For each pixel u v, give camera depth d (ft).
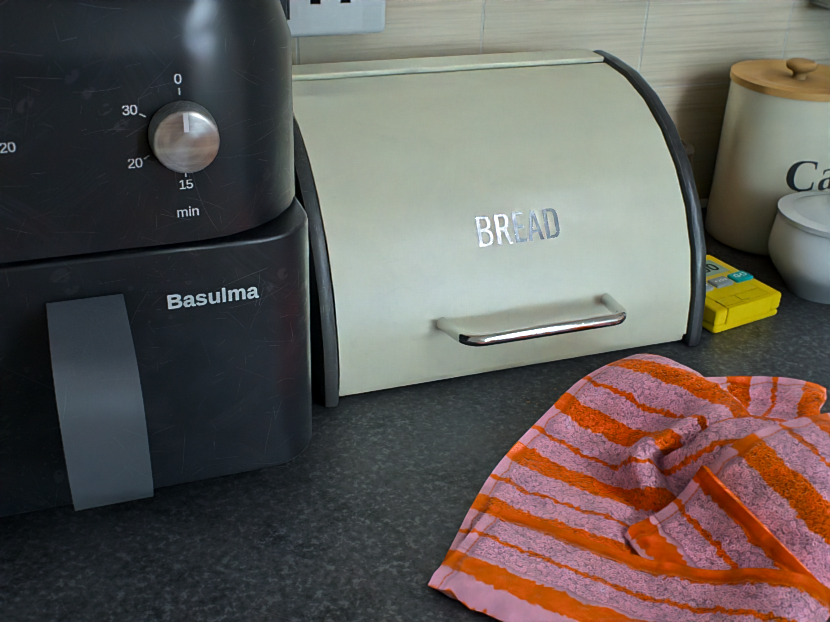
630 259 2.213
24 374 1.509
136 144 1.405
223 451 1.699
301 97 2.175
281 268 1.582
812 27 2.959
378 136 2.122
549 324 2.040
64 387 1.334
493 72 2.385
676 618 1.507
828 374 2.242
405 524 1.749
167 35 1.363
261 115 1.490
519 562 1.632
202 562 1.648
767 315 2.463
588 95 2.337
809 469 1.592
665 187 2.255
